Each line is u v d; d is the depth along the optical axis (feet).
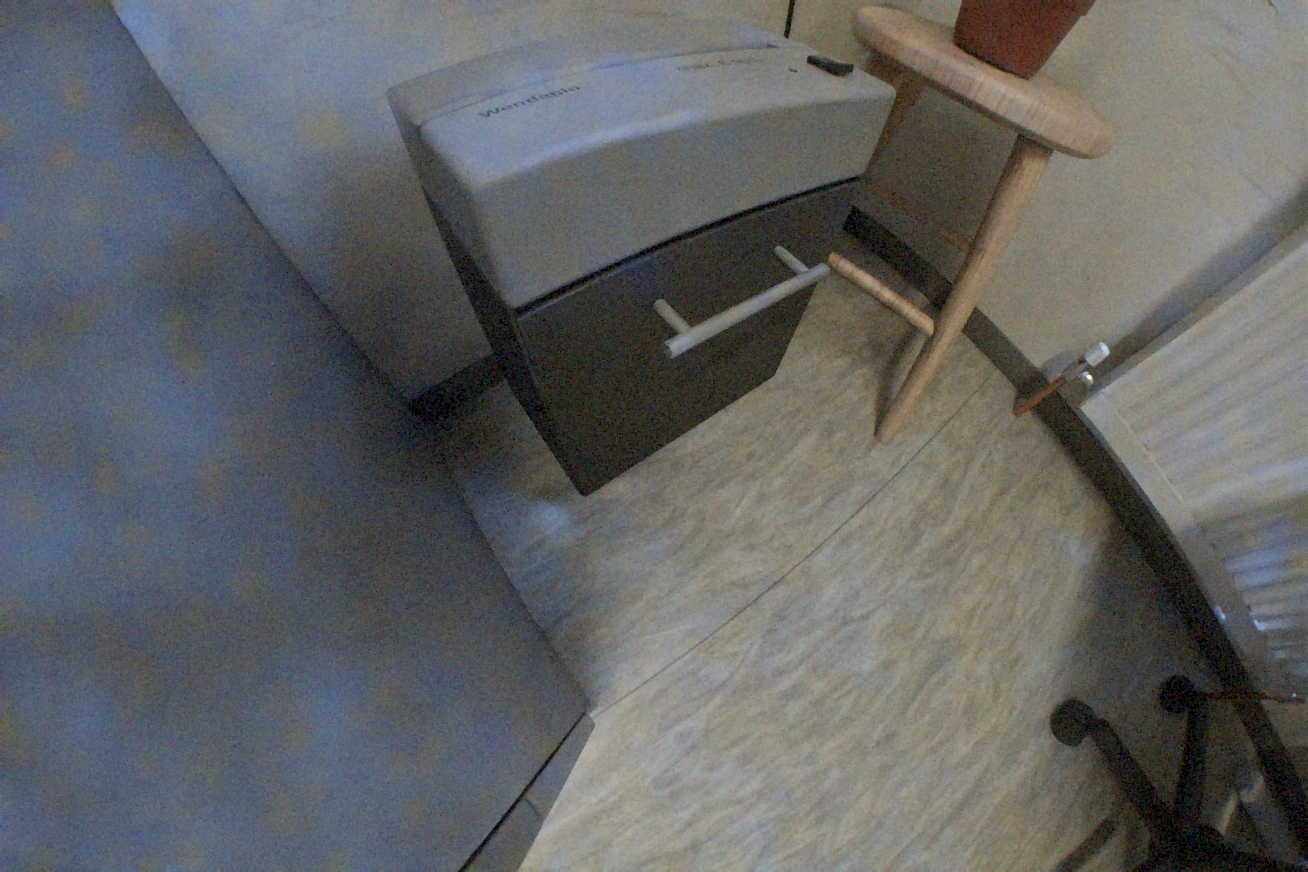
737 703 1.425
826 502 1.766
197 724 0.168
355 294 1.118
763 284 1.179
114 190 0.249
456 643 0.722
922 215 1.751
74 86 0.176
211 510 0.296
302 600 0.373
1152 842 0.862
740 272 1.052
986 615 1.570
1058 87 0.874
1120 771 1.010
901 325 2.227
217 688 0.202
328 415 0.733
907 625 1.555
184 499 0.264
